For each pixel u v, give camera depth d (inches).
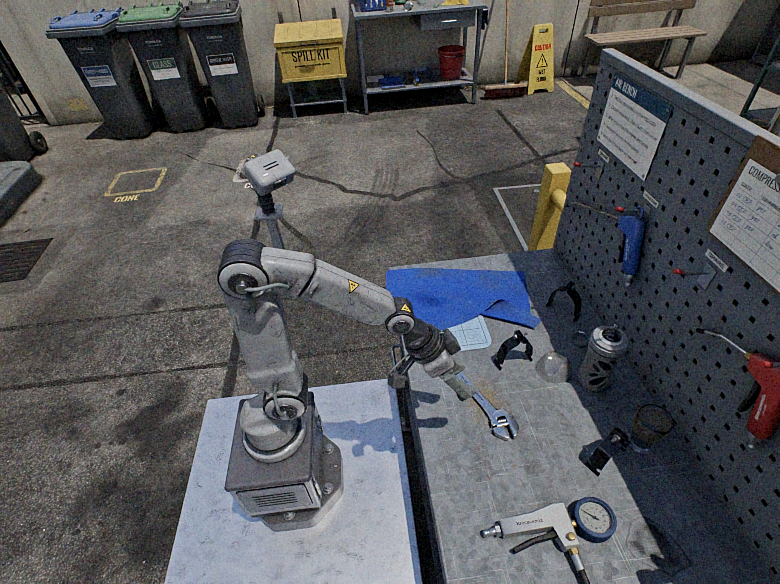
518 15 179.38
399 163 144.69
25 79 174.02
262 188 36.13
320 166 146.11
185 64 157.68
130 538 63.43
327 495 38.12
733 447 29.30
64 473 71.28
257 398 32.87
